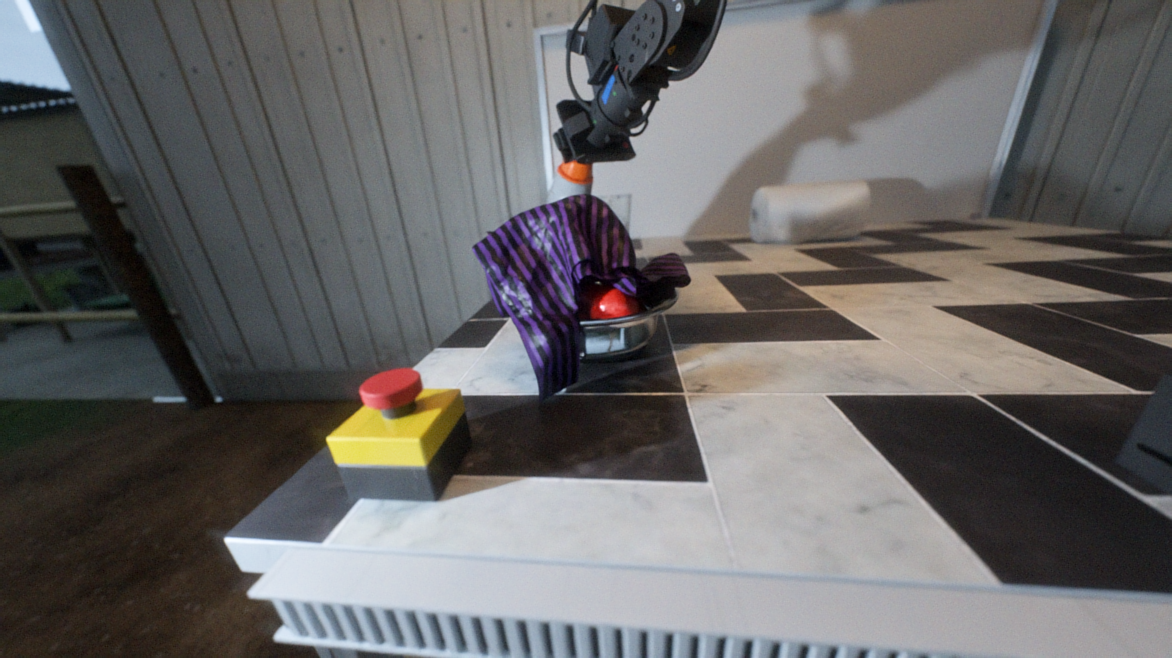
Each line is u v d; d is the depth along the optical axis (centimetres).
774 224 103.1
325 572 22.6
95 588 104.1
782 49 113.7
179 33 137.5
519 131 136.8
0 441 180.6
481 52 128.3
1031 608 18.0
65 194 273.5
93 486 144.5
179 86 143.8
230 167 154.2
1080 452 26.5
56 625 95.3
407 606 20.4
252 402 198.2
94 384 236.1
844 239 107.0
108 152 157.8
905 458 27.2
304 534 25.0
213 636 89.9
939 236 100.9
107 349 299.2
